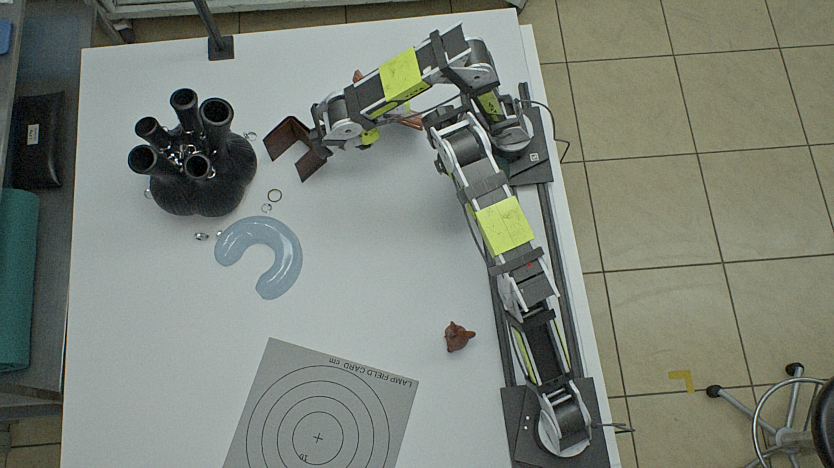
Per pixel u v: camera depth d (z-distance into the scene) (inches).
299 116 61.10
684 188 95.93
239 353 54.14
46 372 67.78
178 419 52.46
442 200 58.52
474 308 55.43
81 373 53.56
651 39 103.98
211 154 53.18
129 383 53.33
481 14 64.78
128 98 61.61
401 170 59.42
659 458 84.06
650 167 96.96
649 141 98.30
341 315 55.19
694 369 87.66
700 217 94.51
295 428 52.13
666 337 88.99
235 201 55.28
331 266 56.54
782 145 98.23
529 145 58.48
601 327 89.39
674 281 91.48
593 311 90.08
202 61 62.92
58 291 70.49
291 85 62.14
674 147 98.01
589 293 90.88
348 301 55.57
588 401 51.48
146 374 53.56
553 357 46.06
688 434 85.01
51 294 70.38
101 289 55.79
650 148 97.94
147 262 56.57
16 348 64.50
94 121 60.83
